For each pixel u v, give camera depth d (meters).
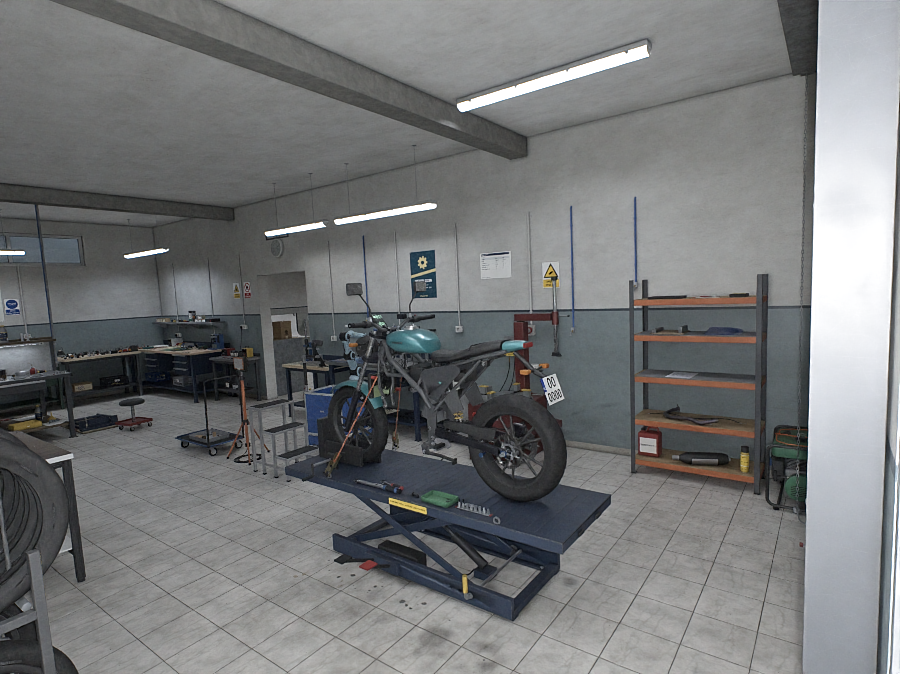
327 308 7.833
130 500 4.724
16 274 9.078
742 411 4.625
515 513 2.827
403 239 6.780
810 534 0.861
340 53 3.438
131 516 4.366
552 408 5.752
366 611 2.910
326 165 6.385
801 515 3.818
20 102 4.002
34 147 5.133
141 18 2.543
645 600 2.891
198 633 2.787
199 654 2.621
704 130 4.560
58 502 1.748
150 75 3.635
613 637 2.603
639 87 4.293
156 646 2.697
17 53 3.235
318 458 3.942
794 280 4.287
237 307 9.296
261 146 5.459
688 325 4.815
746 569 3.150
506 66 3.762
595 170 5.174
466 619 2.799
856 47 0.759
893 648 0.704
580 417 5.564
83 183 6.728
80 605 3.100
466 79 3.962
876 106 0.753
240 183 7.155
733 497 4.184
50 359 7.367
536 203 5.595
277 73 3.239
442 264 6.444
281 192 7.899
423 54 3.509
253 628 2.807
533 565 3.285
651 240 4.928
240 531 3.988
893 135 0.745
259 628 2.805
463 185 6.130
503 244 5.894
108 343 10.257
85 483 5.234
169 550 3.735
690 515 3.902
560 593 2.994
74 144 5.098
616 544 3.523
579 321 5.450
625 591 2.984
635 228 4.988
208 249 9.664
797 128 4.163
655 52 3.646
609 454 5.369
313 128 4.952
